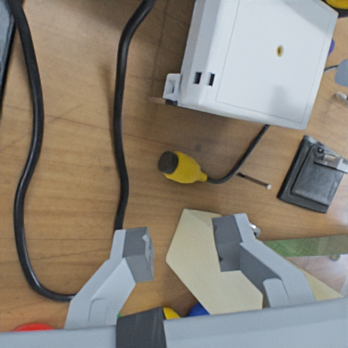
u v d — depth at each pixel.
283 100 0.241
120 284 0.110
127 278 0.113
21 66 0.229
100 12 0.245
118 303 0.111
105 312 0.091
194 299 0.427
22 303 0.293
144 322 0.078
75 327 0.089
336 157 0.413
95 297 0.097
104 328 0.080
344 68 0.190
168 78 0.286
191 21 0.288
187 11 0.284
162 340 0.072
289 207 0.474
